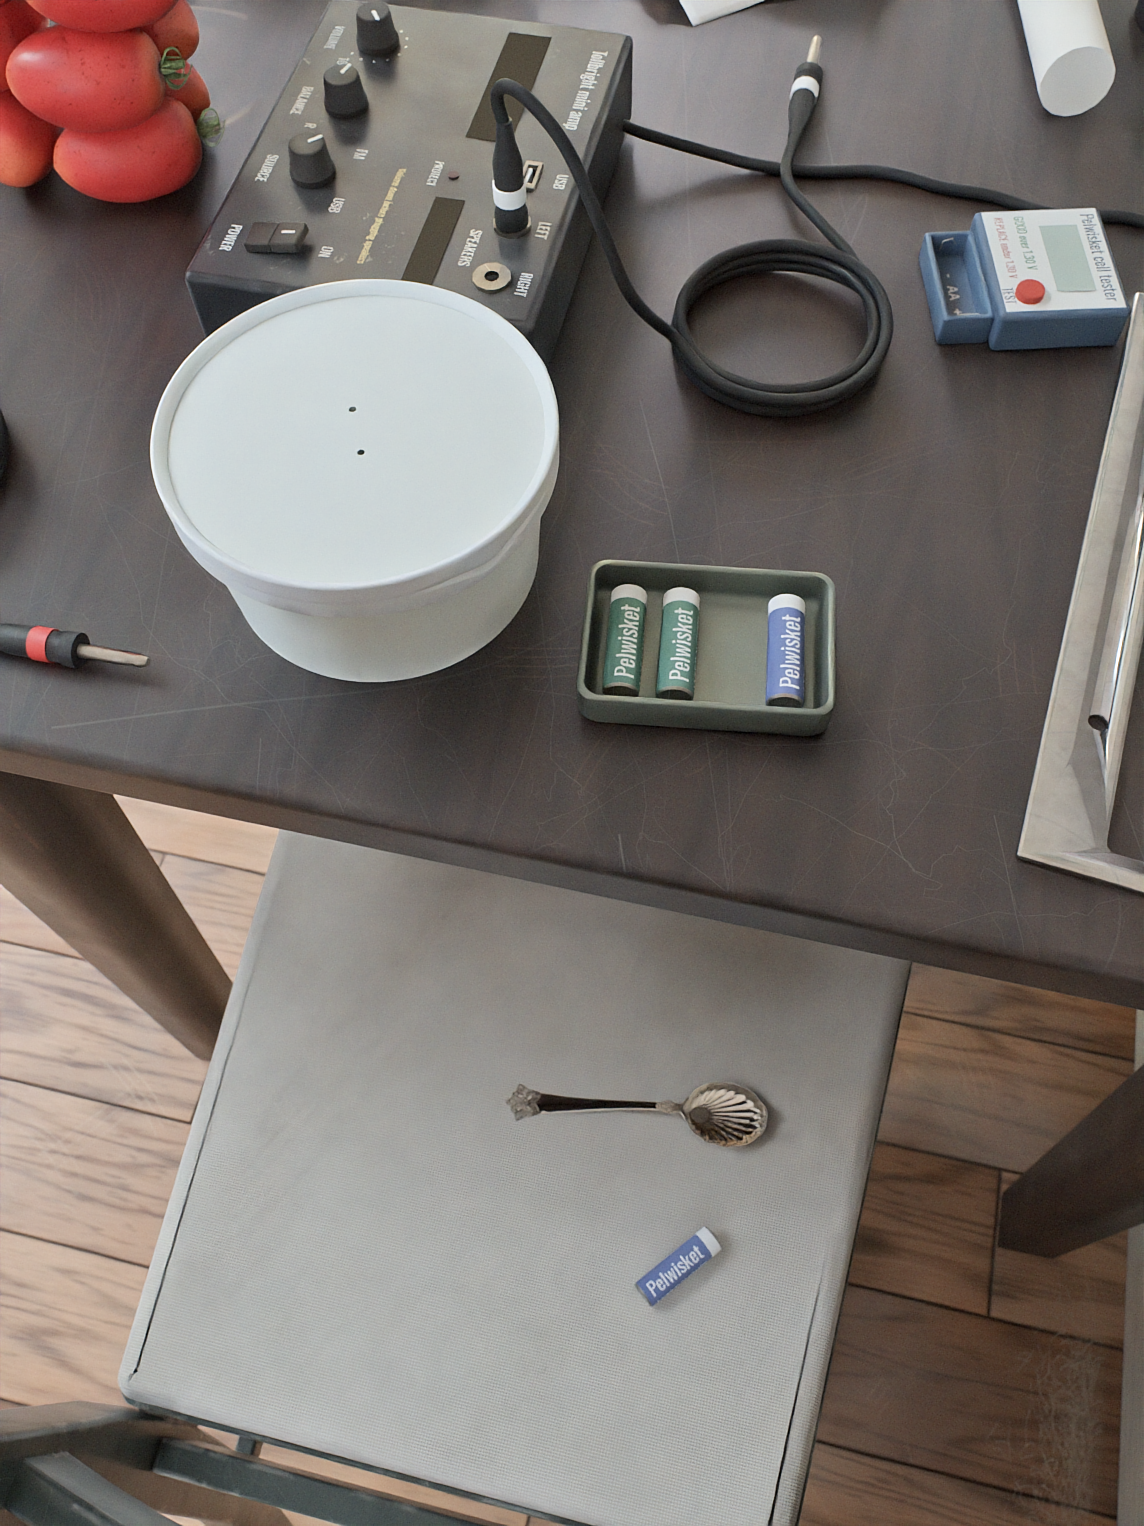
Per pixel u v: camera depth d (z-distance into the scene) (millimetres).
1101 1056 1237
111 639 554
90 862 854
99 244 670
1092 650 536
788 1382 686
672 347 622
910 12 745
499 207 579
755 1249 717
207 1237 727
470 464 497
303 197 605
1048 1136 1203
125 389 622
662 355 624
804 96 692
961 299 633
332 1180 740
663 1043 773
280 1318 706
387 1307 708
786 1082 760
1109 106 703
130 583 568
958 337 619
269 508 489
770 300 640
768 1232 721
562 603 558
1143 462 581
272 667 546
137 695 541
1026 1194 1088
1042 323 605
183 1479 712
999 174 679
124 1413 670
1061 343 616
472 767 521
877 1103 760
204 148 704
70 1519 546
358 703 537
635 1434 676
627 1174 738
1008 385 610
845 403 607
